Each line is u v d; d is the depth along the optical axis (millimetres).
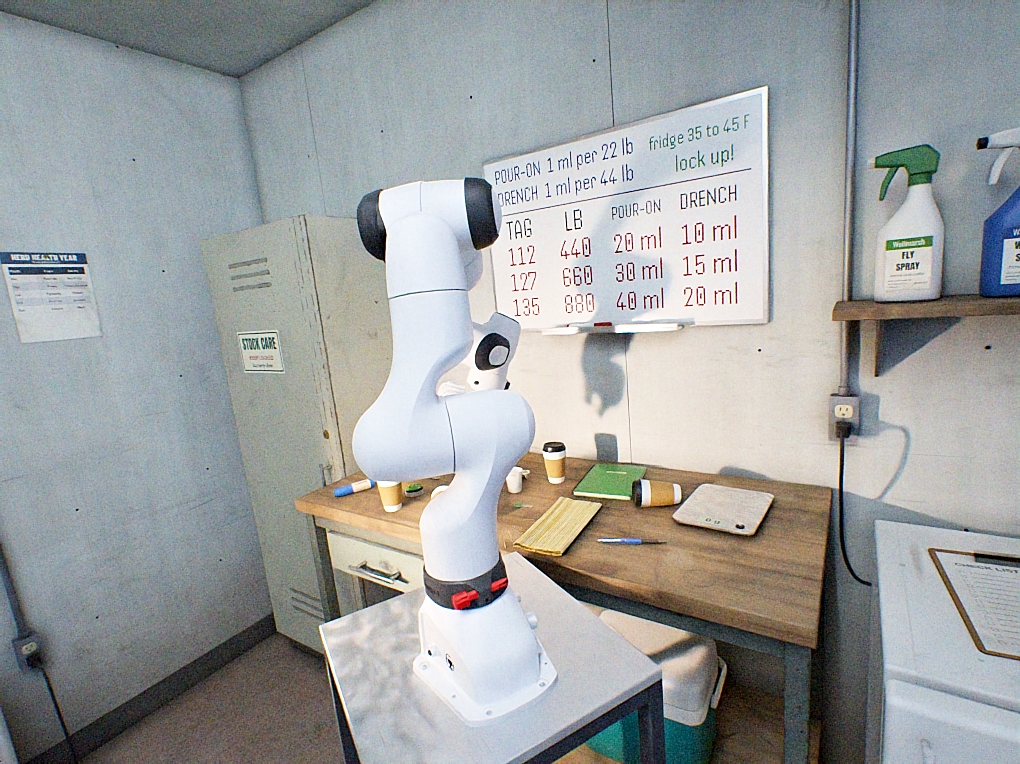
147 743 1806
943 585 919
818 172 1134
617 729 1243
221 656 2154
